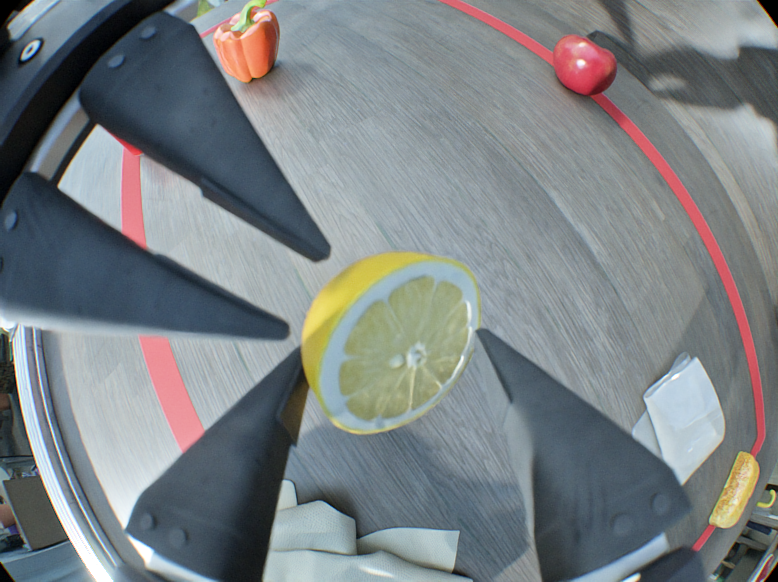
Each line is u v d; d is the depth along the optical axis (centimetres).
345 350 7.0
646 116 24.9
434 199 22.0
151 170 24.9
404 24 29.0
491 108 24.3
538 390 6.4
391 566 13.7
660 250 20.4
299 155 23.5
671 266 20.0
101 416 18.6
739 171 17.6
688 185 22.2
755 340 16.8
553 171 22.4
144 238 22.7
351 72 26.2
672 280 19.7
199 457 5.2
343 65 26.6
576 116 24.2
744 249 19.9
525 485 5.0
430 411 18.6
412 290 7.5
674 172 22.6
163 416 18.8
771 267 16.5
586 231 21.0
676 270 19.9
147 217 23.3
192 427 18.6
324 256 7.0
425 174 22.5
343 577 13.2
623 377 18.2
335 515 15.0
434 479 17.4
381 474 17.7
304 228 6.6
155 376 19.5
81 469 16.8
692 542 11.4
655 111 25.4
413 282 7.5
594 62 18.8
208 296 5.3
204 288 5.3
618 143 23.4
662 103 25.9
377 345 7.5
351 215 21.9
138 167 25.3
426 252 21.0
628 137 23.7
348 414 7.9
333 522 14.8
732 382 16.3
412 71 25.9
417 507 17.0
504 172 22.4
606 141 23.4
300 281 20.9
